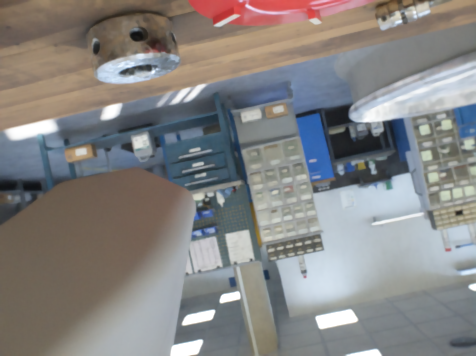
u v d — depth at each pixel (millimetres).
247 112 4867
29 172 7432
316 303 7942
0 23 169
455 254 7838
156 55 186
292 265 7986
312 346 6394
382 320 6813
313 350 6243
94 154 4787
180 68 277
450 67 503
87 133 5212
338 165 7546
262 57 292
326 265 7953
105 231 78
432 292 7610
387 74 595
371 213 7939
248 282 6530
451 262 7838
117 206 89
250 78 4272
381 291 7887
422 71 535
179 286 106
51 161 6755
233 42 250
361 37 296
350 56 654
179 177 4915
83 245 72
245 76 4153
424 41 535
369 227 7933
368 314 7212
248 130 5128
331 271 7945
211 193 4850
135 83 288
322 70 4604
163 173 11178
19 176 7657
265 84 4676
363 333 6461
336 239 7958
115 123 4992
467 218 4861
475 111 2746
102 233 77
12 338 53
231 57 277
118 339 63
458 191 4850
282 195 4896
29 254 67
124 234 79
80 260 68
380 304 7585
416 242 7881
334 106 7513
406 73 564
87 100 304
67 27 185
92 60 191
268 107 4871
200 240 5182
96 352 58
